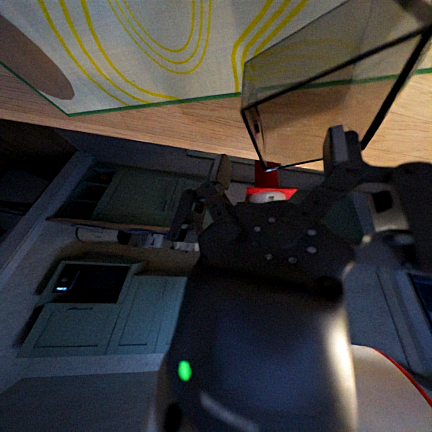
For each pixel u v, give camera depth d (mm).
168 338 1094
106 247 1552
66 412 888
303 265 60
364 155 193
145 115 155
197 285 54
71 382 1079
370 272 1422
